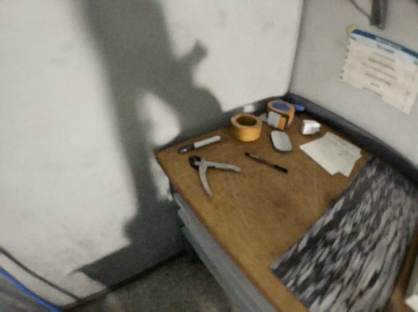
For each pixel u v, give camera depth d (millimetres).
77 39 306
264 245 355
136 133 530
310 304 256
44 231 484
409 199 413
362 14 427
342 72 596
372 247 323
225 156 561
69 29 283
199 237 558
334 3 487
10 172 338
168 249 1027
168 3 370
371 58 479
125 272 910
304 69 730
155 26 390
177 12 396
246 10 491
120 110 463
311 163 543
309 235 364
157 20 383
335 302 250
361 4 409
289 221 396
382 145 545
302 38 670
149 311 885
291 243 356
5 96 259
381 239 334
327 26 559
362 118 600
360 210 403
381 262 291
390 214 383
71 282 691
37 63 277
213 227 387
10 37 205
